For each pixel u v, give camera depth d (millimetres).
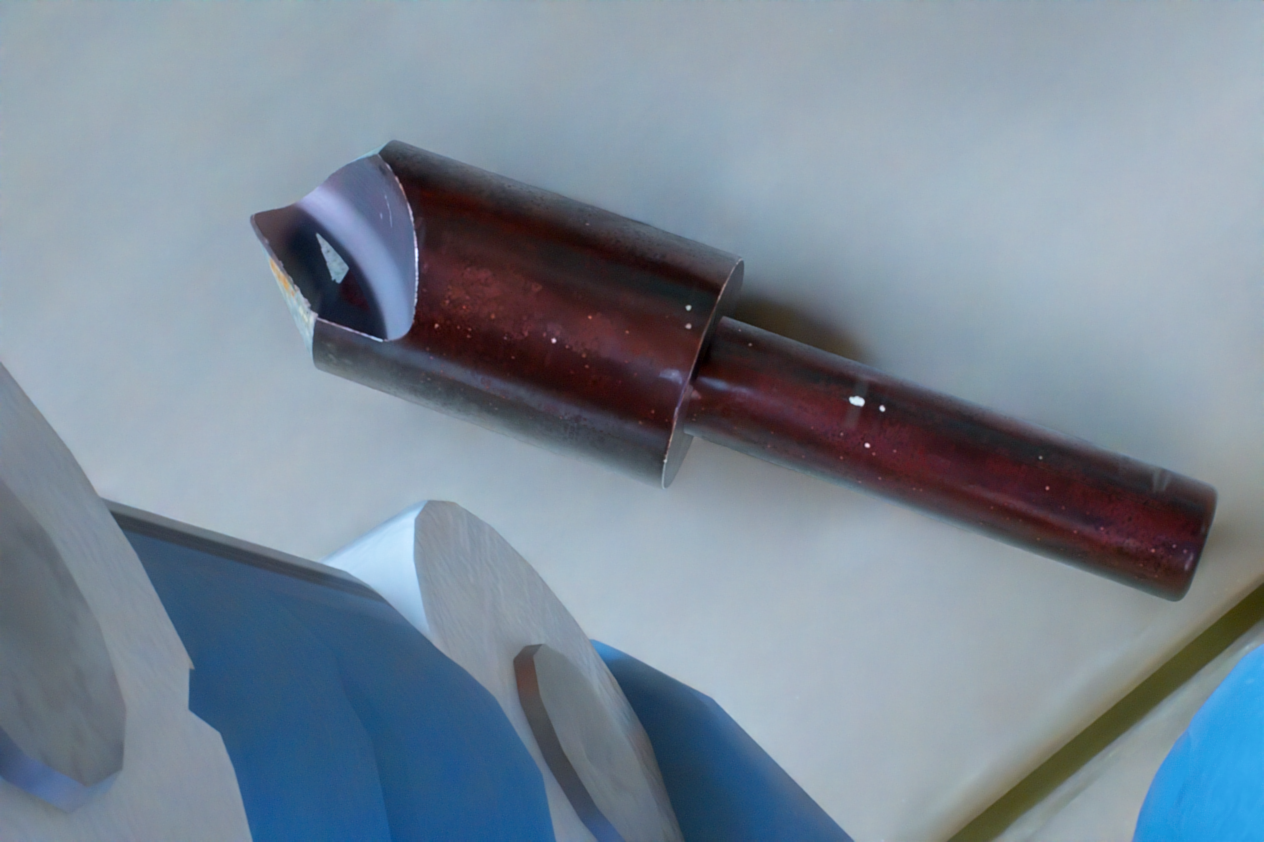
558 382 162
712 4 174
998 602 171
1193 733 118
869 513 172
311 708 70
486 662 86
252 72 176
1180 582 161
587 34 175
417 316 162
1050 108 172
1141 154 171
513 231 163
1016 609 171
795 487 172
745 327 165
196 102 177
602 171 174
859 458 163
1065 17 172
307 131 176
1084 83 172
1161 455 171
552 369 162
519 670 88
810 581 172
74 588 60
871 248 173
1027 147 172
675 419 161
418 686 78
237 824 63
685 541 173
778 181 173
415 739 75
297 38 176
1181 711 171
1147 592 163
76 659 59
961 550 172
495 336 162
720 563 173
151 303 176
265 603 73
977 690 171
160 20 177
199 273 176
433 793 75
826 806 172
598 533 173
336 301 165
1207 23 171
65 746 56
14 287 177
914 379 172
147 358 176
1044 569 171
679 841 94
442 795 75
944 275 172
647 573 173
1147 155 171
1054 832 171
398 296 165
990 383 172
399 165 165
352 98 176
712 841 94
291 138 176
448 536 89
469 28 175
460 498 174
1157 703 176
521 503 174
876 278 173
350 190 168
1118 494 161
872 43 173
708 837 94
